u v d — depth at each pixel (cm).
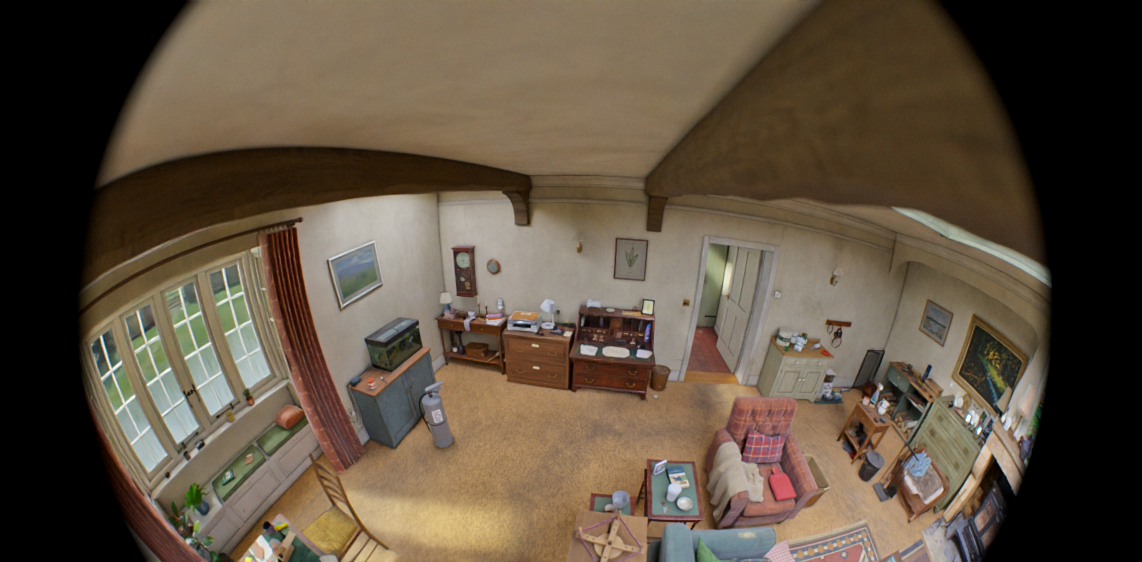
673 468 194.3
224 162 40.1
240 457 140.9
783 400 205.6
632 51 40.1
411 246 336.6
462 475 245.9
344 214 224.6
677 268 348.1
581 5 26.8
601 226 349.1
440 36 32.1
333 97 43.2
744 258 395.1
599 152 161.5
